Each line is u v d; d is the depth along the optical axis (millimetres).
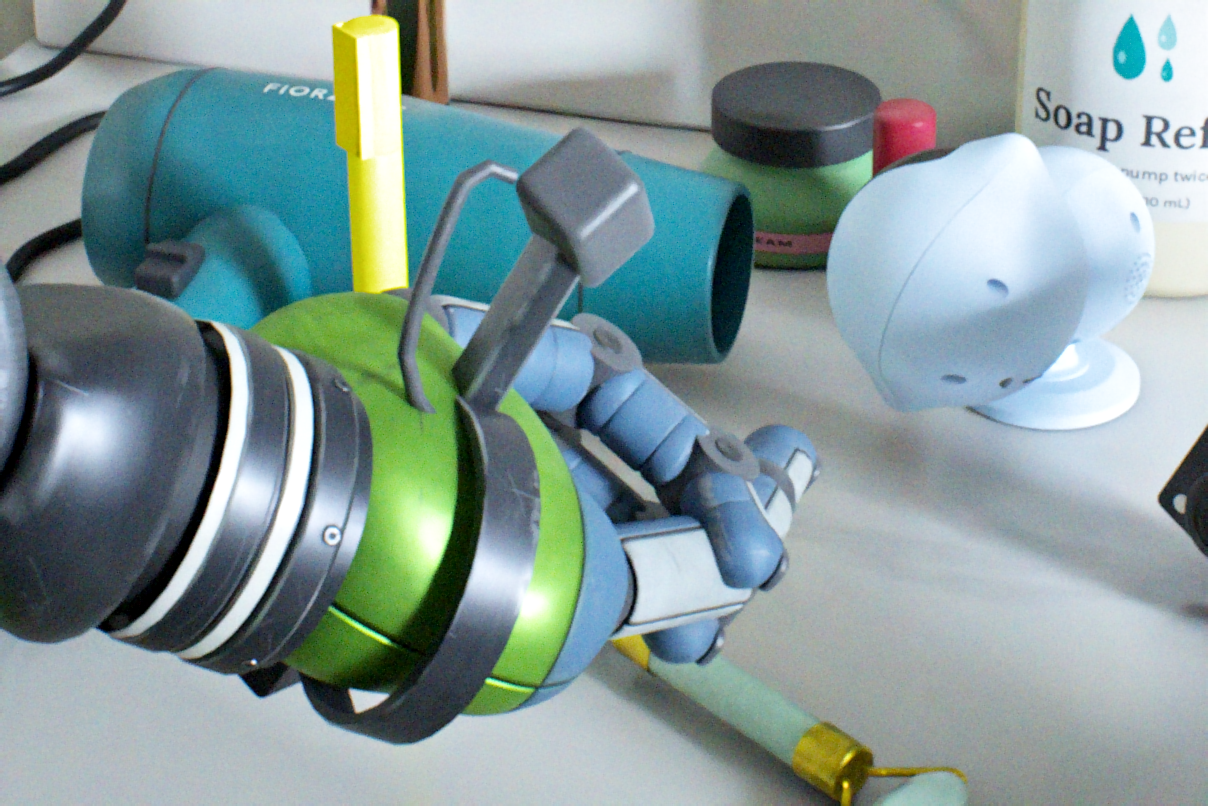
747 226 859
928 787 651
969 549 776
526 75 1043
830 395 856
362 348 522
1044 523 789
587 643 515
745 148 925
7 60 1087
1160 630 739
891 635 737
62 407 442
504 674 503
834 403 851
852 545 778
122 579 455
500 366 514
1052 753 689
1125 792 673
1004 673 721
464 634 487
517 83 1045
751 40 1013
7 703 699
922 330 767
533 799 670
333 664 498
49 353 447
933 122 874
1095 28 886
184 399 459
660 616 552
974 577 763
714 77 1022
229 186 835
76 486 443
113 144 853
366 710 497
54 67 1050
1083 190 823
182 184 839
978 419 843
